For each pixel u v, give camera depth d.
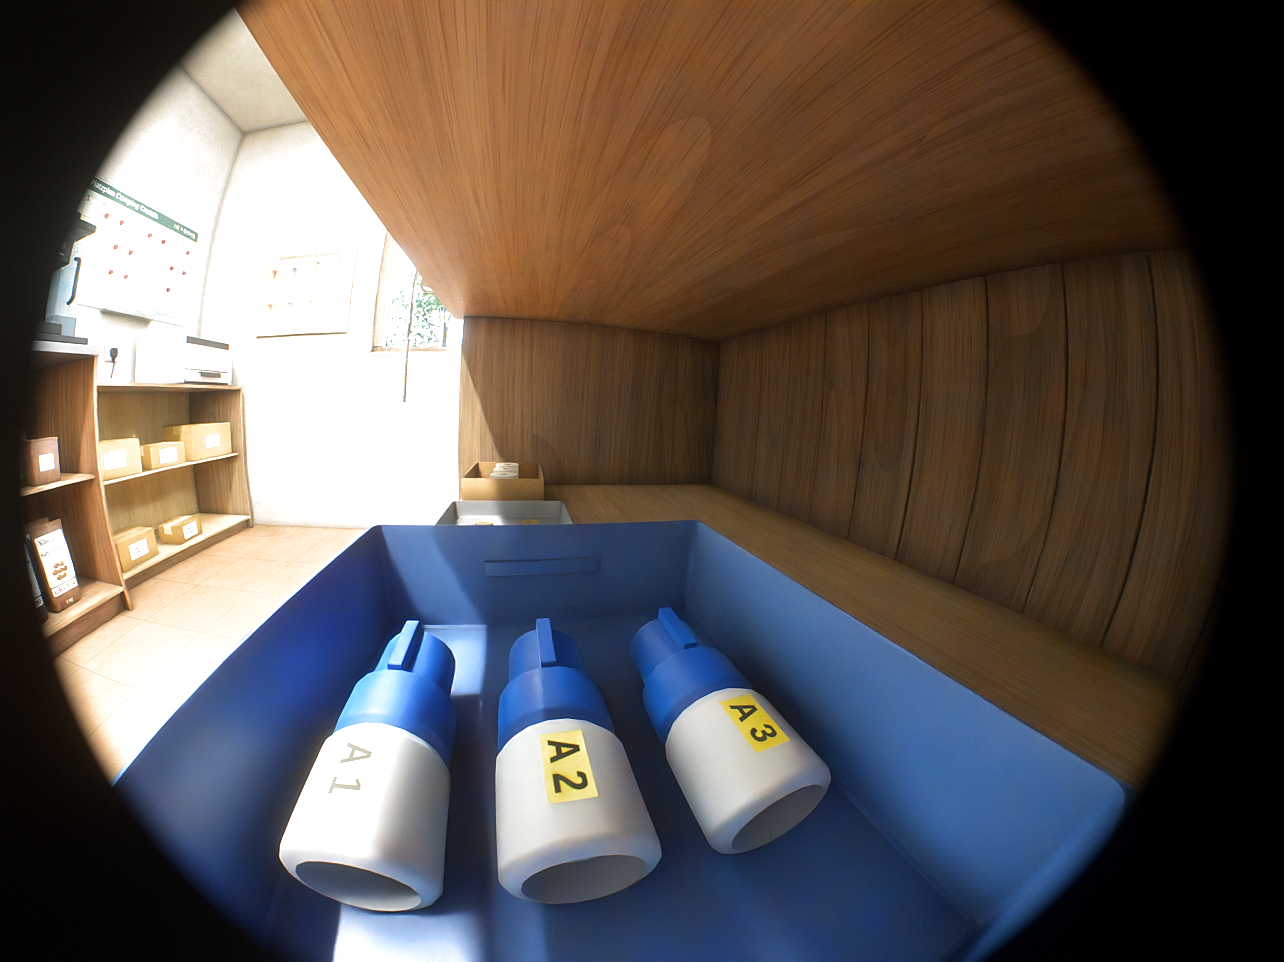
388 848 0.059
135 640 0.443
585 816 0.080
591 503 0.694
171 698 0.373
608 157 0.230
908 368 0.410
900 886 0.067
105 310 0.543
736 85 0.145
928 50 0.081
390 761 0.088
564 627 0.272
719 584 0.260
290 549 1.284
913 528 0.405
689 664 0.163
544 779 0.093
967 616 0.269
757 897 0.077
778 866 0.089
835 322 0.535
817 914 0.066
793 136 0.181
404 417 1.685
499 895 0.076
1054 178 0.115
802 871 0.085
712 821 0.093
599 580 0.284
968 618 0.265
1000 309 0.275
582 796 0.087
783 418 0.681
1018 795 0.053
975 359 0.315
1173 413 0.111
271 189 1.183
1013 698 0.151
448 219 0.316
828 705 0.147
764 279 0.462
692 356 0.898
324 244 1.378
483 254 0.416
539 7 0.095
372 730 0.096
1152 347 0.124
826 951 0.050
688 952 0.059
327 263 1.394
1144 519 0.139
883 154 0.173
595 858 0.093
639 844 0.077
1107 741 0.080
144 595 0.619
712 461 0.962
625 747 0.159
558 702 0.131
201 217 0.967
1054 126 0.079
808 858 0.090
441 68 0.126
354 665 0.168
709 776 0.106
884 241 0.292
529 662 0.165
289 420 1.482
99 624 0.387
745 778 0.098
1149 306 0.118
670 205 0.300
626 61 0.135
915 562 0.398
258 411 1.411
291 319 1.384
